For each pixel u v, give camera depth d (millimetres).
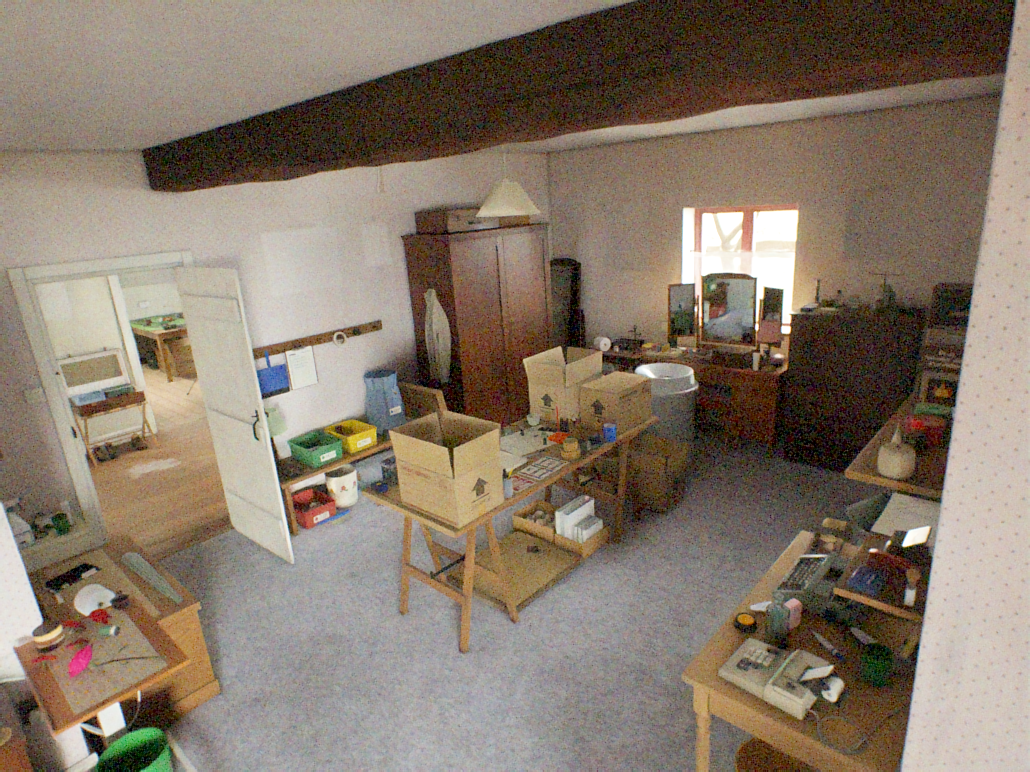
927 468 1525
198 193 4013
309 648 3266
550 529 4018
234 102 2404
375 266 5085
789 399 4886
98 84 1937
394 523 4490
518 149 5793
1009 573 1253
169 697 2828
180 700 2860
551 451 3634
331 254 4776
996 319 1158
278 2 1304
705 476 4873
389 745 2644
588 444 3670
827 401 4693
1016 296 1129
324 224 4695
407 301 5378
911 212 4426
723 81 1389
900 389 4339
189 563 4156
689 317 5641
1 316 3376
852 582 1637
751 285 5214
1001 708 1329
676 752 2517
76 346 6118
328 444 4756
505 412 5653
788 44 1270
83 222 3584
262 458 3900
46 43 1474
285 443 4732
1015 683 1298
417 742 2649
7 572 2260
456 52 1852
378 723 2761
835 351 4560
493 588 3555
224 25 1433
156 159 3639
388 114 2156
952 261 4340
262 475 3970
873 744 1696
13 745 2000
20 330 3446
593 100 1604
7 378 3436
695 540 4007
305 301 4676
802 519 4164
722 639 2126
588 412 3899
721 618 3272
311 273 4678
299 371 4702
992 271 1143
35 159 3381
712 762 2462
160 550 4348
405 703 2861
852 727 1753
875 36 1178
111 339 6330
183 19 1370
